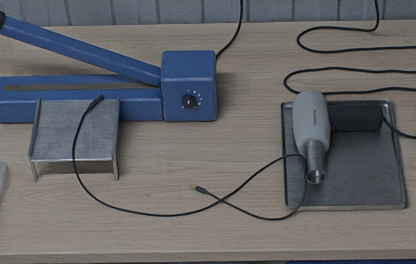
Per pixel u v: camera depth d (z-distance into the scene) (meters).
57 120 2.141
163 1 2.469
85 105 2.168
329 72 2.310
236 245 1.993
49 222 2.045
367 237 1.996
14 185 2.114
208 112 2.192
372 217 2.028
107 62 2.140
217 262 2.780
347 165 2.118
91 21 2.512
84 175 2.126
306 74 2.308
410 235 1.996
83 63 2.355
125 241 2.008
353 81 2.288
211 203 2.065
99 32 2.426
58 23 2.509
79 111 2.157
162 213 2.052
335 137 2.171
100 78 2.224
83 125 2.129
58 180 2.119
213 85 2.143
